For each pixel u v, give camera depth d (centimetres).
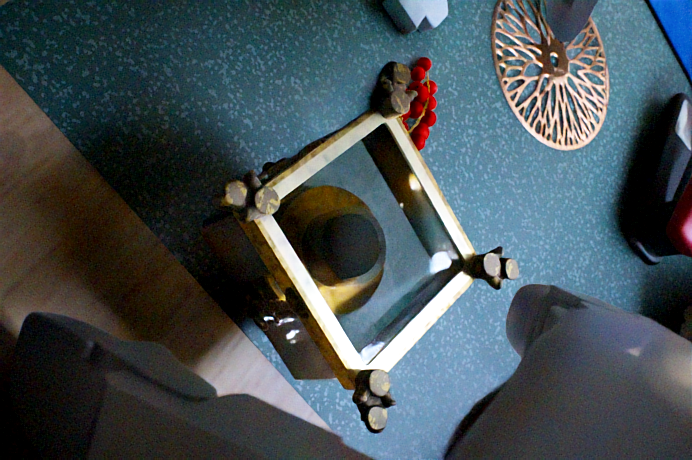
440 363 43.3
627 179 56.3
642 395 11.1
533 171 50.2
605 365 11.8
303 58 40.5
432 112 44.3
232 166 37.1
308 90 40.4
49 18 32.9
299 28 40.6
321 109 40.8
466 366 44.4
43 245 31.5
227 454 11.5
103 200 33.2
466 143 46.9
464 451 10.3
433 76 46.0
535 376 11.7
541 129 51.1
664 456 10.1
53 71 32.7
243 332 36.3
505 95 49.4
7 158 31.2
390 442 40.5
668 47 62.1
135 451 12.1
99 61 33.9
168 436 11.9
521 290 24.0
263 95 38.7
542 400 11.0
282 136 39.1
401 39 44.9
